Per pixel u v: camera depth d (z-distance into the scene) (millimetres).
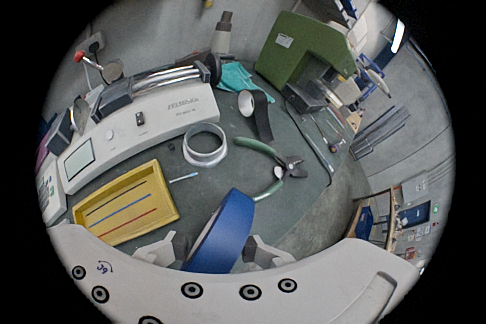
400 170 1201
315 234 1127
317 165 293
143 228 105
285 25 197
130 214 120
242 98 272
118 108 113
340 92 823
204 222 163
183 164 192
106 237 77
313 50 202
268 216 197
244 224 74
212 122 226
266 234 182
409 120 692
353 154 2205
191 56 276
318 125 395
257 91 232
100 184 111
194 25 217
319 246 1065
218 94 296
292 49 249
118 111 116
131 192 135
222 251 57
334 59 174
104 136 104
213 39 251
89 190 91
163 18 119
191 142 213
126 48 131
